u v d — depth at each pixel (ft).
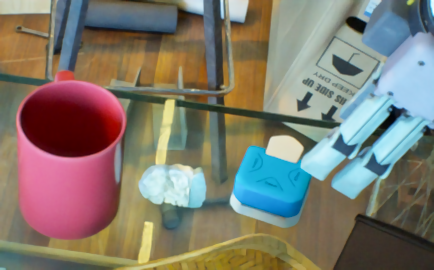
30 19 8.268
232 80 6.950
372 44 2.400
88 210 2.892
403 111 7.378
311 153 2.648
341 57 7.192
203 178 3.029
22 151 2.805
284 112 7.643
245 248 2.859
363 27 8.001
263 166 3.055
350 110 2.779
